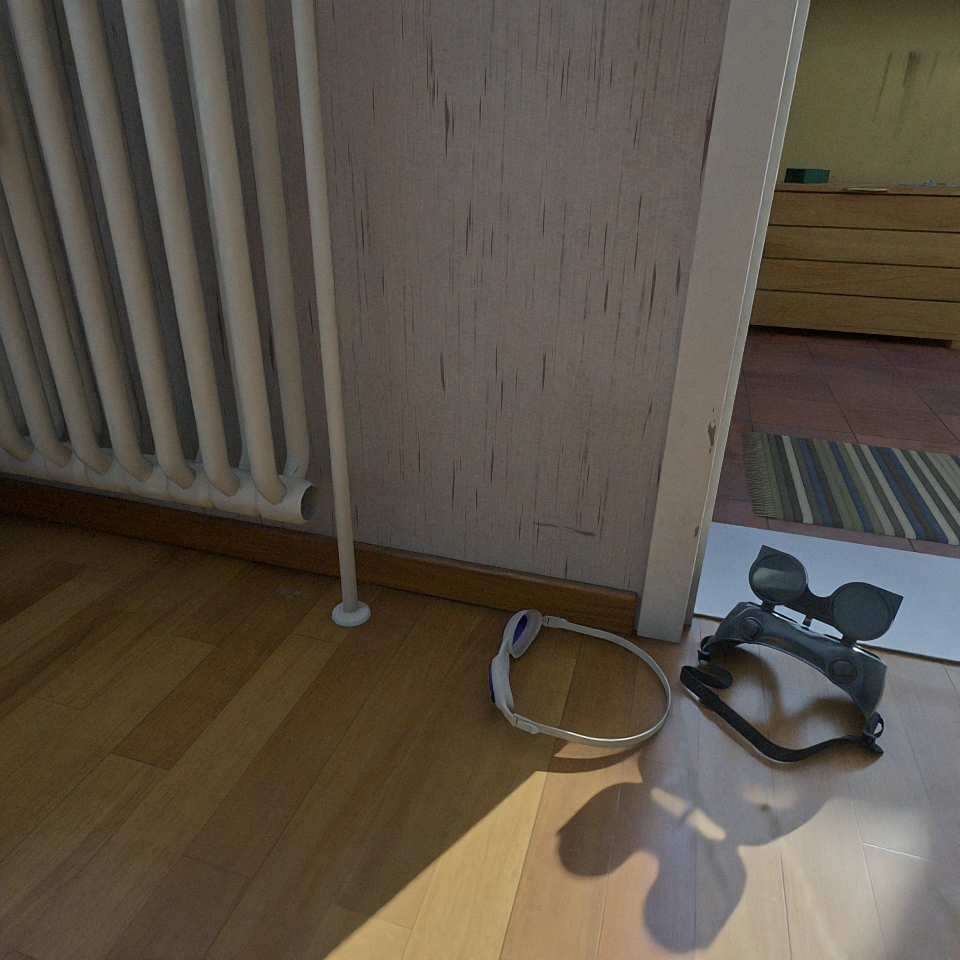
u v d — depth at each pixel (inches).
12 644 30.37
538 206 25.48
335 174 27.24
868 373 71.05
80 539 38.56
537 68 23.61
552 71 23.51
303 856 21.48
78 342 32.39
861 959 18.98
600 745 25.32
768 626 27.64
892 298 80.20
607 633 30.80
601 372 27.39
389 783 24.02
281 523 35.79
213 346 32.41
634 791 23.88
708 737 26.15
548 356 27.77
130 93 28.37
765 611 27.96
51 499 39.44
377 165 26.60
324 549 34.86
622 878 21.00
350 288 29.09
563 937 19.39
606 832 22.42
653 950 19.11
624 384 27.32
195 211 29.74
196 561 36.70
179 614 32.51
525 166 25.03
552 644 30.97
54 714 26.67
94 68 23.22
